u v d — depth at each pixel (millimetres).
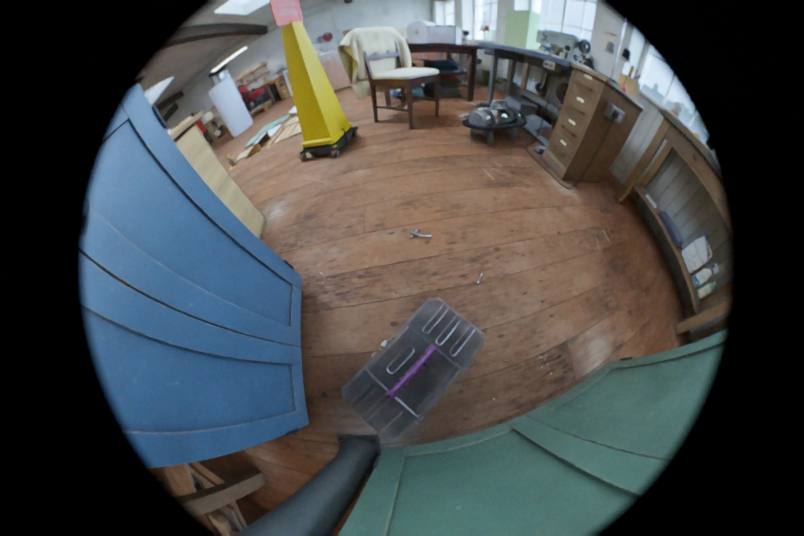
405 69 1011
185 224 195
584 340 529
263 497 260
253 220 854
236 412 214
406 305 679
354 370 584
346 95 2285
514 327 604
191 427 98
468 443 338
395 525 101
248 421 231
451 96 1758
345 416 506
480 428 456
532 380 505
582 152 734
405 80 939
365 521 104
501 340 589
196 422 114
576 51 370
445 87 1672
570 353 520
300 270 782
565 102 626
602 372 358
